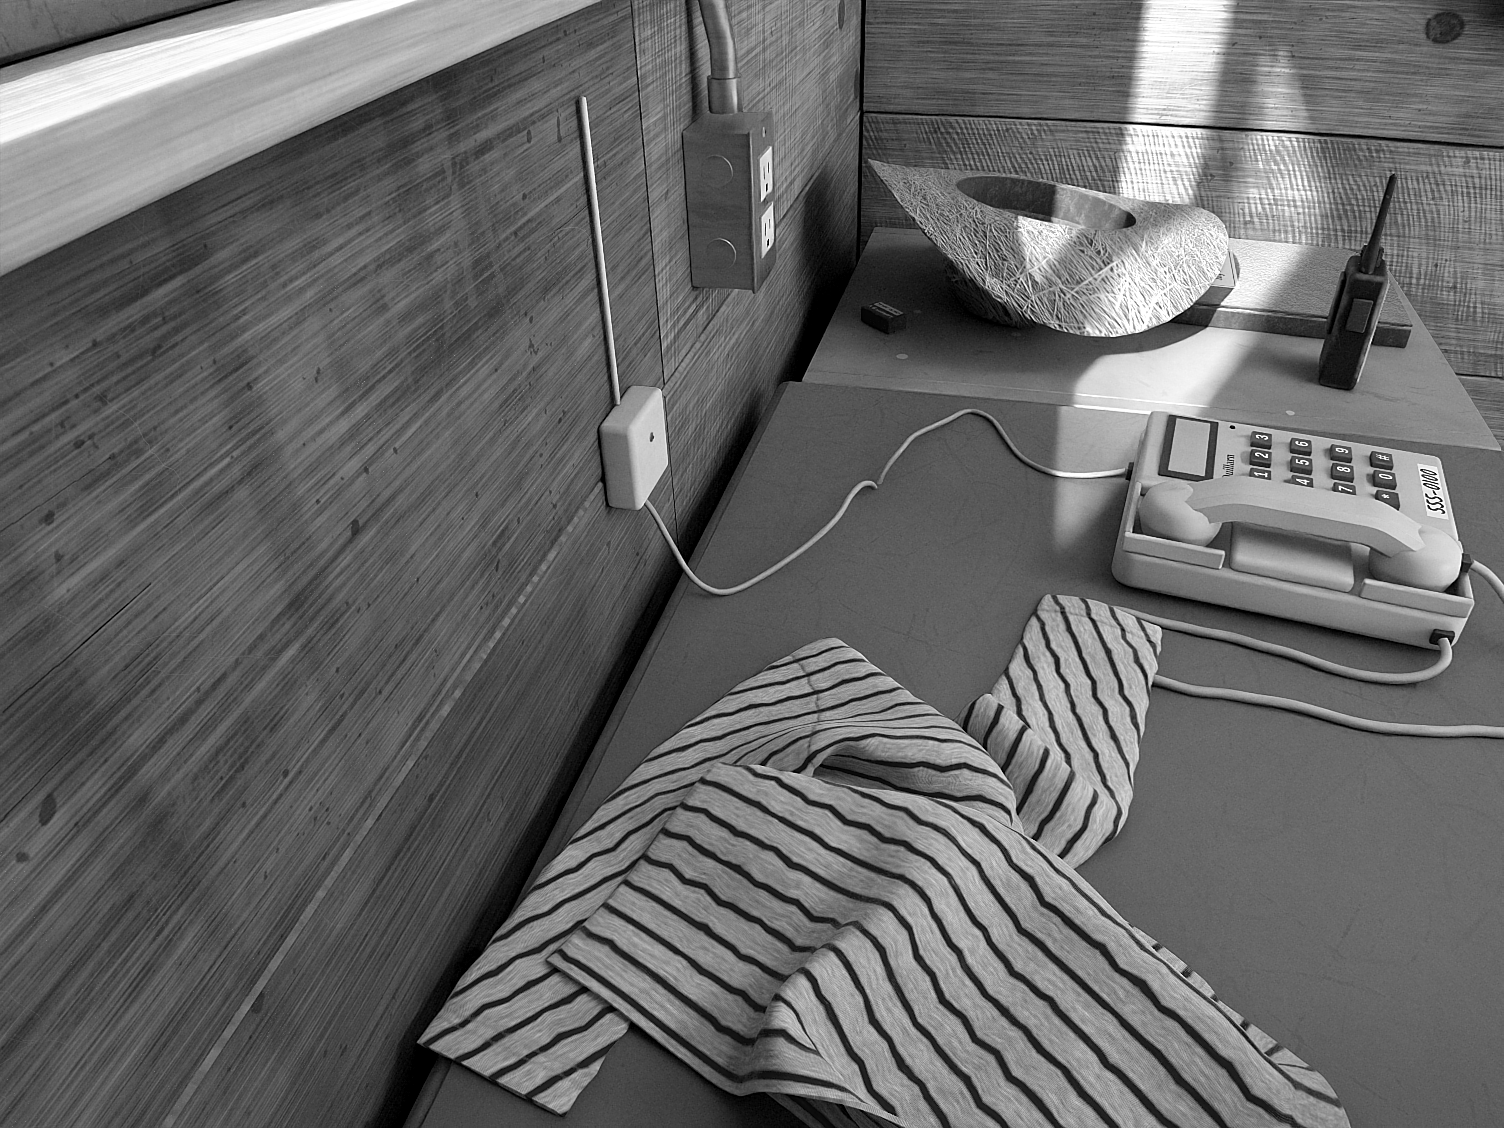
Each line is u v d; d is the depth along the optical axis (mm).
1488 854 500
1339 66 1138
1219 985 452
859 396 907
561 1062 431
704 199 694
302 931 378
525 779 560
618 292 603
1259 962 460
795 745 534
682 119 670
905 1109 397
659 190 646
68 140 188
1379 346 1028
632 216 609
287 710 355
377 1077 443
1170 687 601
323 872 386
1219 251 1019
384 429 391
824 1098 371
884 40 1249
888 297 1157
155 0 283
